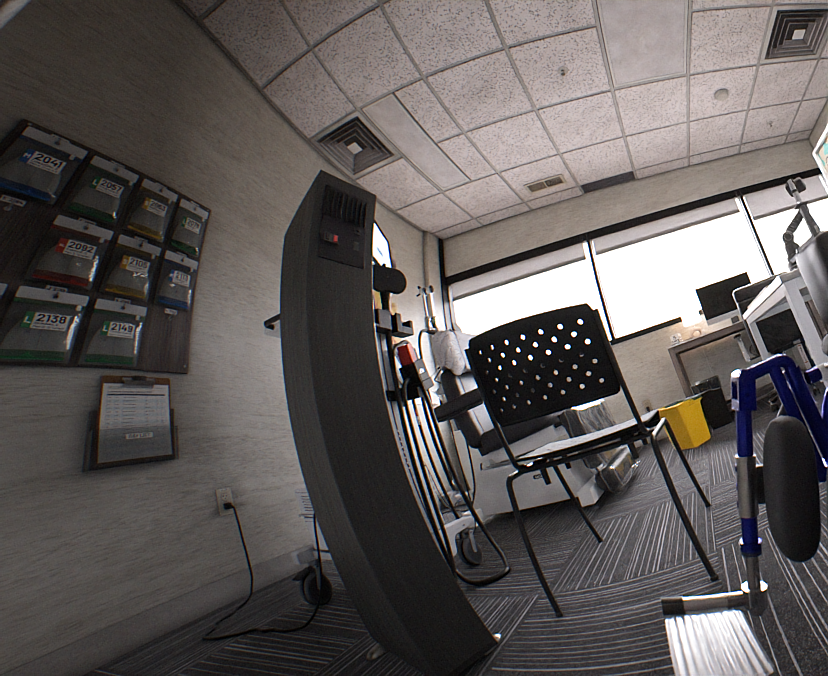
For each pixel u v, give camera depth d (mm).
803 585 503
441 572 246
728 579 579
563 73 1927
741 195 3886
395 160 1603
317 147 952
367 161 1414
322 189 348
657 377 2891
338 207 397
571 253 3138
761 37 2519
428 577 206
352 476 195
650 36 2076
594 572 652
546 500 1221
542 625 348
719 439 2062
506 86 1787
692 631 238
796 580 526
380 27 881
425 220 2281
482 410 1370
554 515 1192
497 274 2808
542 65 1820
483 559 645
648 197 3545
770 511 351
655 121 2886
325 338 278
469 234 2792
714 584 565
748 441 439
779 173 4097
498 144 2155
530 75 1830
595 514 1165
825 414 523
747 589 333
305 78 614
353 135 1166
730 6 2136
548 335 751
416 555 221
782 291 1274
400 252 1948
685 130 3203
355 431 264
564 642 304
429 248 2384
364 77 994
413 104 1403
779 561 616
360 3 683
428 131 1640
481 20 1315
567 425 1405
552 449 801
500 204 2755
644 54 2190
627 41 2022
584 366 784
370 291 456
